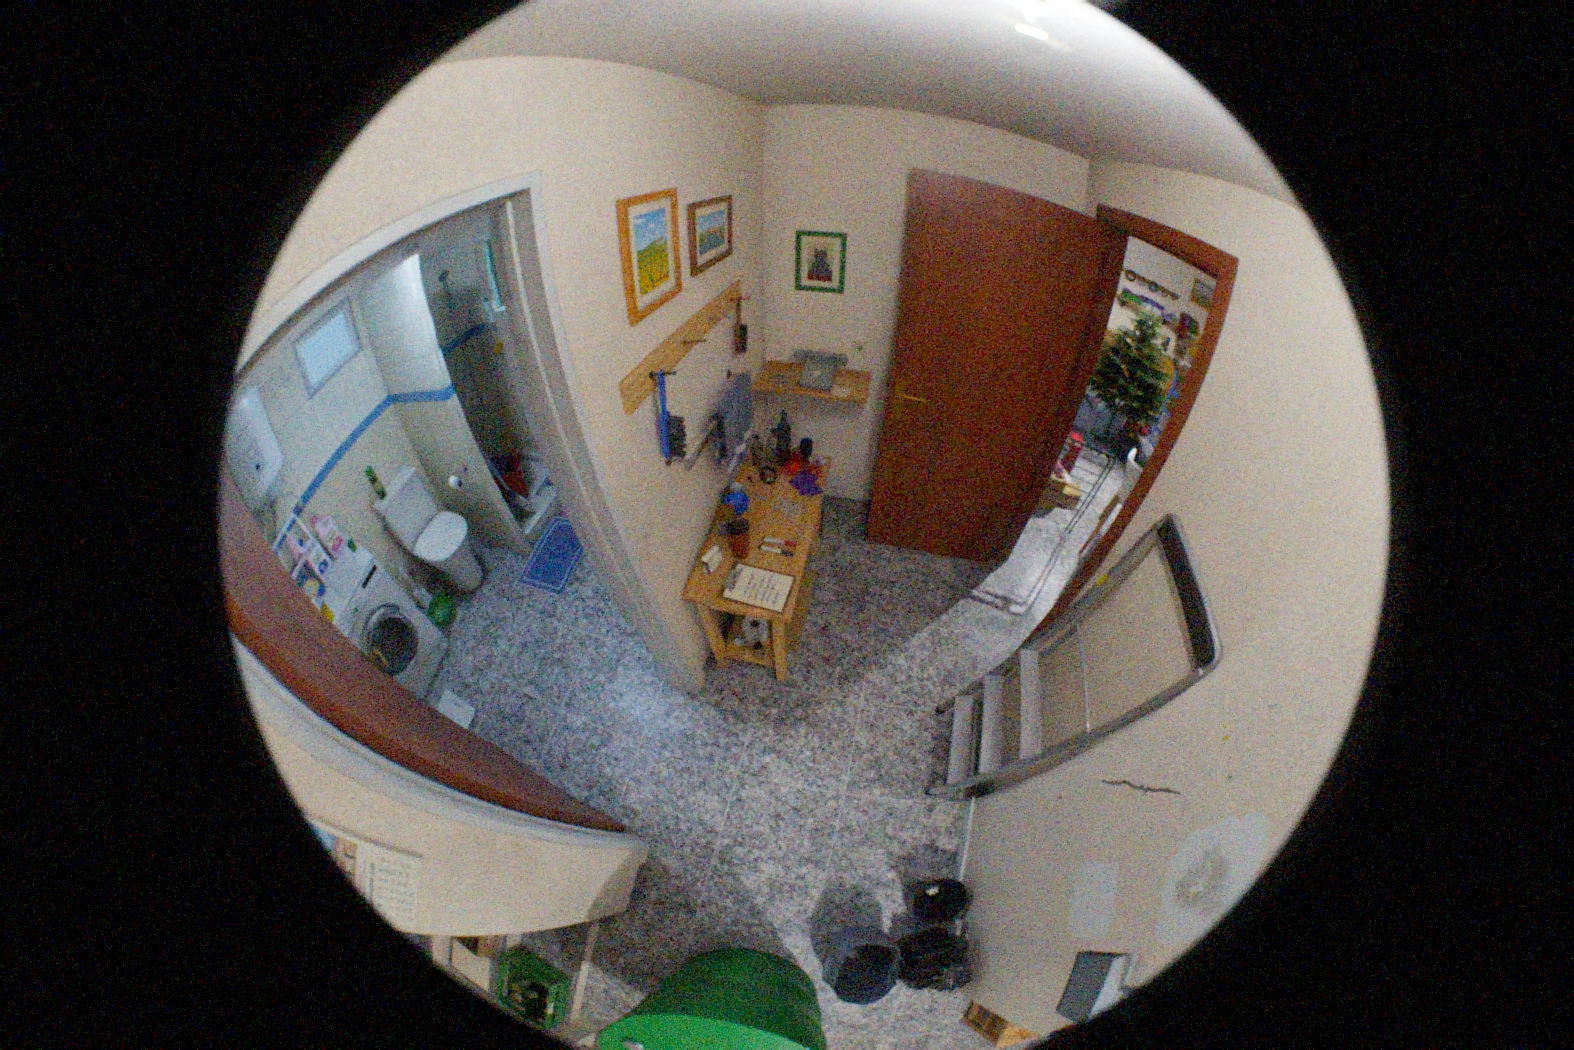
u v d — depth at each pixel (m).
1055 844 0.733
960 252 1.302
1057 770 0.918
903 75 0.606
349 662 0.518
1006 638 2.077
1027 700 1.153
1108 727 0.746
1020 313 1.399
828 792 1.554
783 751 1.689
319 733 0.176
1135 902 0.312
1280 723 0.222
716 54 0.467
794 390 1.899
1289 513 0.355
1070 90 0.357
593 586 2.258
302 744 0.121
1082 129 0.596
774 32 0.363
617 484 0.992
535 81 0.266
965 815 1.420
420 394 1.513
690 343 1.196
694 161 0.882
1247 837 0.154
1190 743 0.443
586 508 0.973
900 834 1.398
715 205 1.083
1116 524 1.069
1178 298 3.217
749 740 1.721
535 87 0.277
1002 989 0.483
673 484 1.325
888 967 0.816
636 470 1.076
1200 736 0.423
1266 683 0.295
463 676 1.736
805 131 1.227
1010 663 1.372
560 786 1.440
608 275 0.743
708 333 1.350
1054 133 0.780
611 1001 0.596
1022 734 1.075
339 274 0.165
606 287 0.752
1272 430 0.404
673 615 1.471
